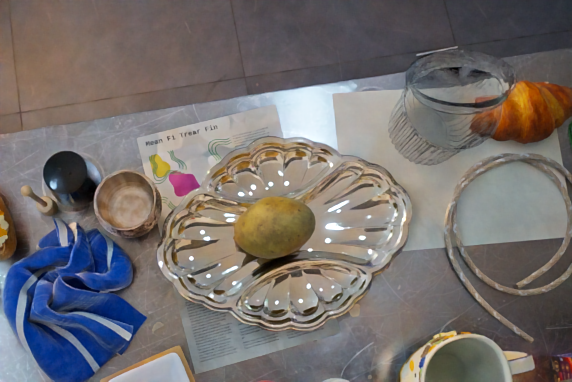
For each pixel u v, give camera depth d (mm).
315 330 815
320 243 835
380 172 838
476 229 853
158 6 1847
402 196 834
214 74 1819
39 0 1829
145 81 1803
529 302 839
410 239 845
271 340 809
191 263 817
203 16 1850
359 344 816
